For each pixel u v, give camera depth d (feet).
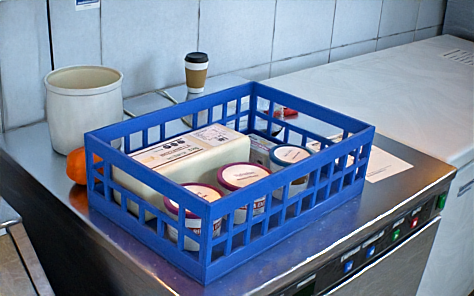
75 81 4.269
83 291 3.766
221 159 3.480
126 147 3.496
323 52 6.743
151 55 5.179
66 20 4.501
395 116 5.015
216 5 5.399
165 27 5.141
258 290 2.831
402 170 3.926
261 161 3.837
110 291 3.411
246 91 4.032
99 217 3.381
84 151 3.602
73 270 3.791
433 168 3.961
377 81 5.853
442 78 6.054
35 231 4.166
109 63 4.936
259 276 2.907
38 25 4.368
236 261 2.929
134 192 3.227
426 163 4.029
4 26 4.196
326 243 3.158
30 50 4.419
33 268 3.544
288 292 3.052
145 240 3.117
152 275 2.919
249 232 2.905
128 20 4.865
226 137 3.577
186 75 5.116
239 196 2.710
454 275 5.843
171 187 2.773
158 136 4.365
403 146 4.276
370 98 5.397
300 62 6.545
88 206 3.486
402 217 3.646
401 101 5.357
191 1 5.194
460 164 4.479
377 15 7.158
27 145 4.218
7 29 4.222
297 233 3.246
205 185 3.165
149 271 2.944
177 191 2.746
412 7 7.646
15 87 4.476
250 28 5.810
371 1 6.950
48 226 3.914
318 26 6.484
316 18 6.402
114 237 3.204
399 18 7.534
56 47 4.551
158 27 5.093
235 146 3.531
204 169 3.408
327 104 5.222
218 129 3.682
